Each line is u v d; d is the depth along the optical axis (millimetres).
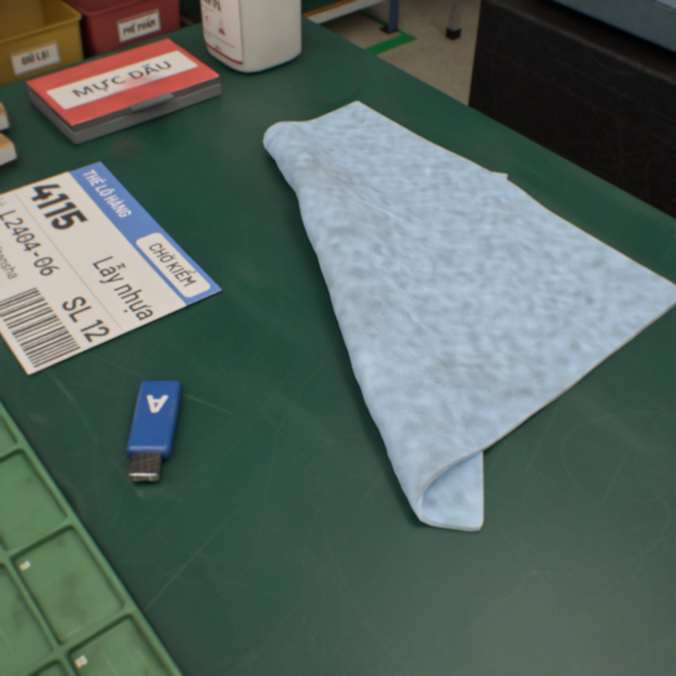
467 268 472
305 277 474
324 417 402
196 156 559
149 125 585
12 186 531
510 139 579
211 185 535
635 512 367
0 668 311
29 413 401
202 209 517
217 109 602
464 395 401
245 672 314
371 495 371
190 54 660
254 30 615
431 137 580
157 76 603
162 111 592
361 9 2615
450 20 2449
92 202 519
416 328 432
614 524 362
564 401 412
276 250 490
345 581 341
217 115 596
